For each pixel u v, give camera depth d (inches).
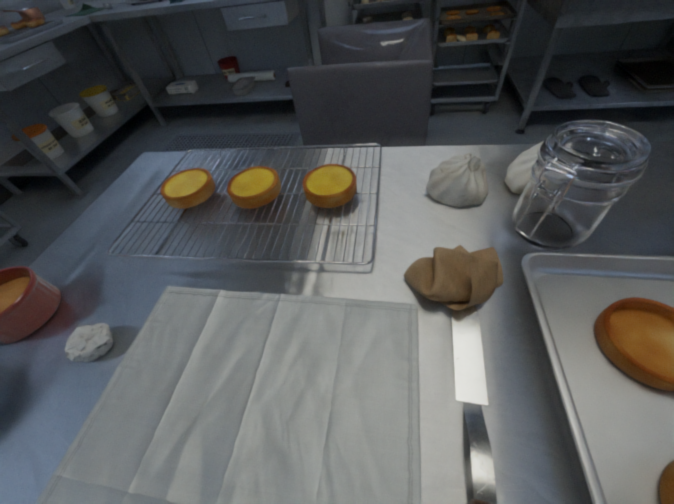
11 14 89.57
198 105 121.89
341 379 11.83
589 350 11.40
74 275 17.33
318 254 16.24
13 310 13.92
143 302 15.48
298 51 109.59
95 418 11.94
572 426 9.25
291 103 112.83
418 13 83.89
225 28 107.34
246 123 106.22
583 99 76.46
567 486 9.08
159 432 11.31
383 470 9.81
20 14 86.68
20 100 93.30
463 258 13.42
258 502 9.65
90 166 98.79
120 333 14.42
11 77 70.06
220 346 13.35
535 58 96.17
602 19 61.44
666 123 78.12
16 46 70.37
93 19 86.35
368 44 68.90
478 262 12.35
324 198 16.91
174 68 121.18
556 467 9.39
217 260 16.81
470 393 10.97
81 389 12.82
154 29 111.07
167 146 100.95
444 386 11.27
